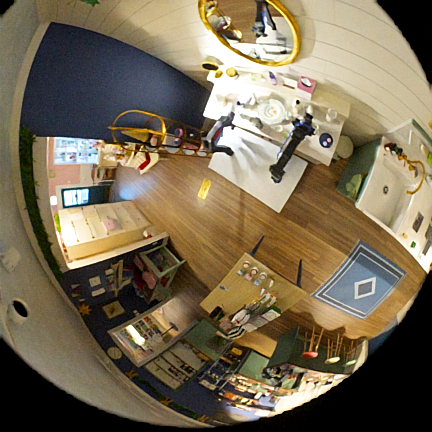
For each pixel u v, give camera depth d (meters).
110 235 2.782
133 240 3.416
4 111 0.363
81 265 1.752
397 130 0.298
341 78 0.456
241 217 2.256
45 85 0.674
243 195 2.229
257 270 1.310
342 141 1.060
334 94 0.646
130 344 3.099
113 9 0.445
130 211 3.820
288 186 1.054
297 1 0.188
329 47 0.322
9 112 0.450
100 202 5.455
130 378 0.810
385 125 0.409
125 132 1.374
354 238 1.145
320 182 1.522
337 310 1.020
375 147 0.607
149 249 3.028
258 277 1.322
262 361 1.439
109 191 5.601
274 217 1.932
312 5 0.164
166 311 3.847
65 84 0.818
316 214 1.551
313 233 1.562
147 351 3.853
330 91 0.650
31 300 0.353
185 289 3.146
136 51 1.117
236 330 1.313
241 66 1.004
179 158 3.020
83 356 0.439
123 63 1.107
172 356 1.752
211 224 2.612
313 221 1.574
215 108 1.448
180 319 3.424
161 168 3.384
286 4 0.234
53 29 0.409
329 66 0.445
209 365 1.626
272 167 0.735
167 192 3.292
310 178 1.609
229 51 0.833
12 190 0.651
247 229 2.194
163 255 3.205
